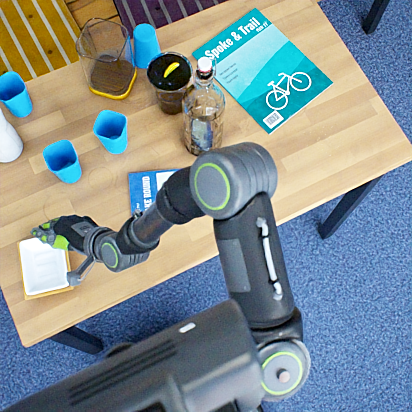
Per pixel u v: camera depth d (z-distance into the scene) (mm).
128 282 1163
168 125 1285
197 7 1683
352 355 1847
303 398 1799
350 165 1265
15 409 445
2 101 1183
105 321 1860
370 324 1882
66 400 433
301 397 1799
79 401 428
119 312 1871
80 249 998
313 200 1235
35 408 437
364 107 1315
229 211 694
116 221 1206
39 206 1212
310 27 1384
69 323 1134
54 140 1264
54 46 1629
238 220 698
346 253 1961
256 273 705
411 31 2275
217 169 689
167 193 780
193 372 423
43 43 1627
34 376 1797
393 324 1884
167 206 790
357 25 2277
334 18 2285
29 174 1235
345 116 1305
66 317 1136
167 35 1364
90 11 1726
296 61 1345
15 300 1144
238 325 449
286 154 1269
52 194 1222
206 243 1196
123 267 921
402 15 2299
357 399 1802
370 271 1942
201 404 416
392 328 1880
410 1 2323
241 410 720
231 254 709
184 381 419
